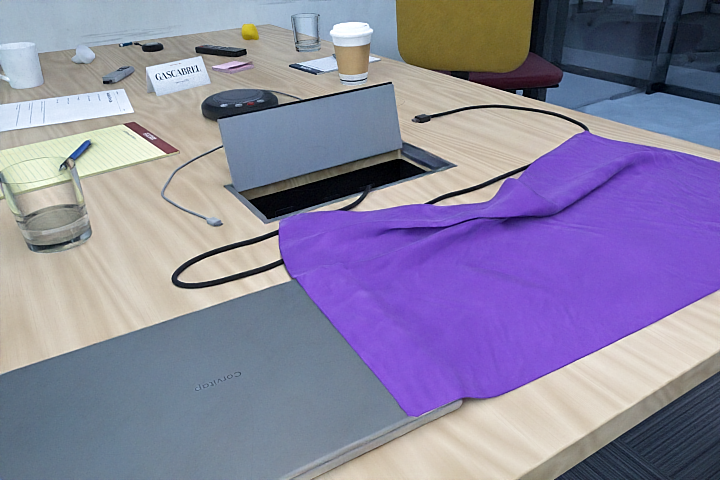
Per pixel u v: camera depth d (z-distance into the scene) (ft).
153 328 1.717
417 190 2.619
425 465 1.319
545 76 6.838
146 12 6.180
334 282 1.872
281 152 2.807
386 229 2.211
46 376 1.557
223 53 5.333
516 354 1.620
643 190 2.497
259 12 6.804
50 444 1.353
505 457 1.330
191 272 2.089
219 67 4.847
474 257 2.080
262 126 2.736
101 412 1.432
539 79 6.830
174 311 1.884
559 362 1.587
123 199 2.670
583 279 1.929
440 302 1.850
